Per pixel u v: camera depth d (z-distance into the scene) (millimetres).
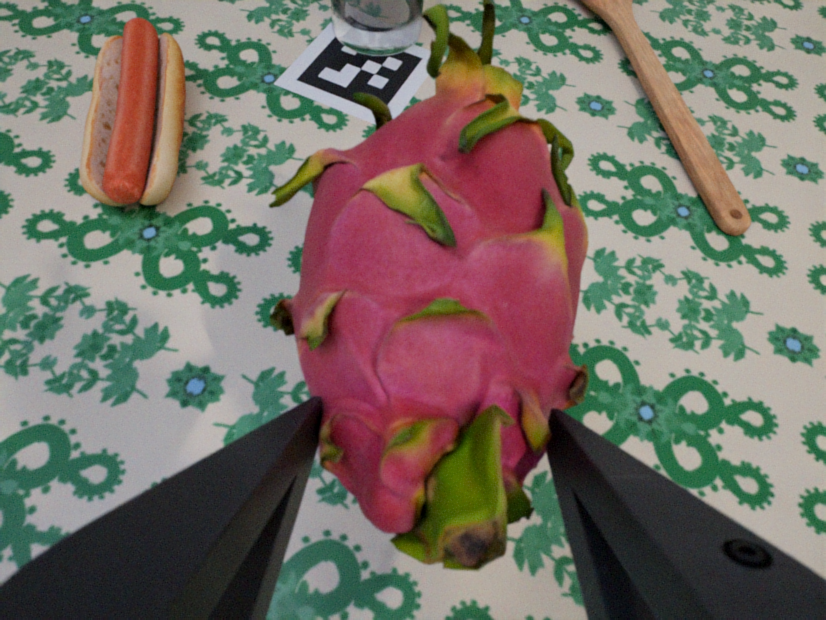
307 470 121
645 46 415
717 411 295
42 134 352
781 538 267
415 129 137
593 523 108
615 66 423
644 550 84
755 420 294
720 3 472
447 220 115
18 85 370
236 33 410
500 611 243
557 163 155
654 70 403
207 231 326
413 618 240
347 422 117
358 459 118
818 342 320
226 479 91
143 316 297
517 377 117
